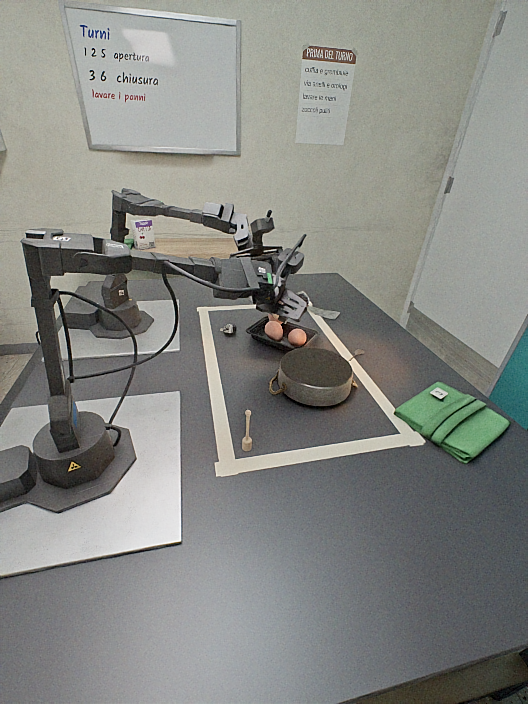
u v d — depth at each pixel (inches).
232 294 22.63
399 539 22.36
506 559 21.53
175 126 68.10
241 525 22.74
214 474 26.13
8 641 17.08
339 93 70.87
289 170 77.19
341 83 69.98
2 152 65.29
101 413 30.87
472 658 17.25
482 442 28.90
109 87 62.87
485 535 22.83
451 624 18.45
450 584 20.16
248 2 60.69
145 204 34.52
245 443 27.69
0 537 21.10
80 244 17.80
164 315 48.48
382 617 18.60
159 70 62.97
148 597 18.96
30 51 58.60
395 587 19.90
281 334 43.04
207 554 21.06
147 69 62.56
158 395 33.35
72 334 42.83
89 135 66.00
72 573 19.84
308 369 33.81
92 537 21.32
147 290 57.07
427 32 68.28
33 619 17.90
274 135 72.81
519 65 63.81
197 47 62.27
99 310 42.72
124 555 20.81
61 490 23.66
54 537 21.23
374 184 82.72
